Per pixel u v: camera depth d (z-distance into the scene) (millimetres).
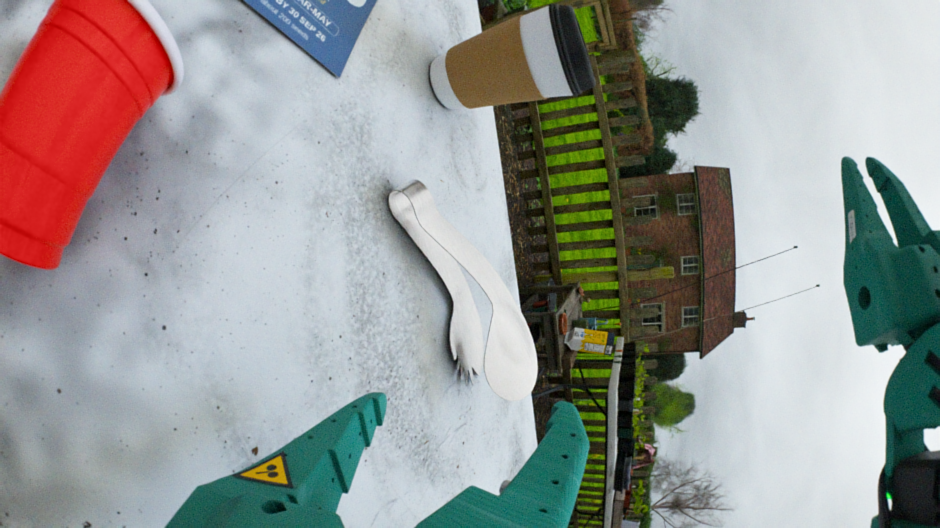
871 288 80
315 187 127
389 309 168
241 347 92
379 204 165
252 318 97
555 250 2586
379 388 154
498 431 277
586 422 2870
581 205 2467
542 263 2692
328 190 134
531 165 2957
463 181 250
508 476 289
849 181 102
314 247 126
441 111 224
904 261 66
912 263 63
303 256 121
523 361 219
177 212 72
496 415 275
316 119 126
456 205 239
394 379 166
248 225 98
